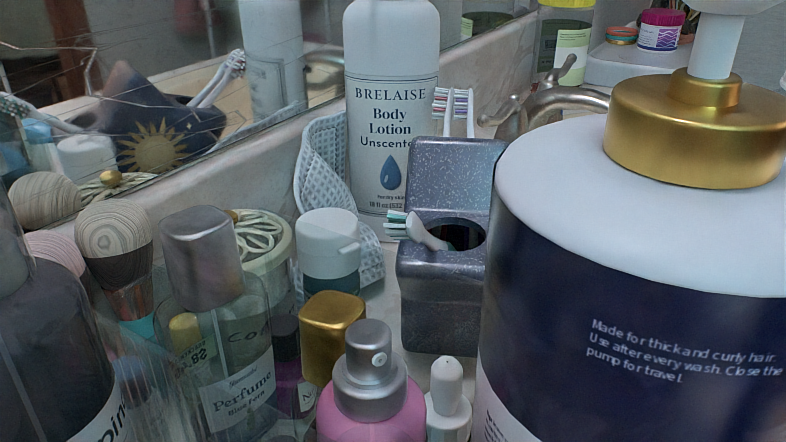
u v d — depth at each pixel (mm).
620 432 126
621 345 117
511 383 146
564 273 119
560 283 121
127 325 328
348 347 190
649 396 119
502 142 358
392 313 432
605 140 138
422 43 432
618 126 130
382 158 475
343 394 193
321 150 485
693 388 115
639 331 113
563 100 604
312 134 466
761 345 108
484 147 358
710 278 105
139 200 355
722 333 108
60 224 328
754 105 125
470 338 379
